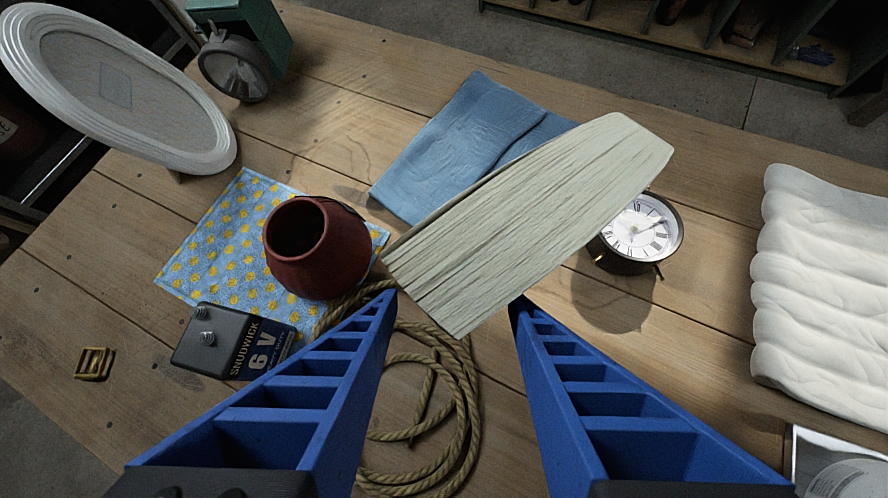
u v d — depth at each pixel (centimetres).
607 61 156.7
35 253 52.4
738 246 42.5
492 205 12.8
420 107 55.1
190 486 5.6
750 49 141.7
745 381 37.4
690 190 45.7
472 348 41.4
